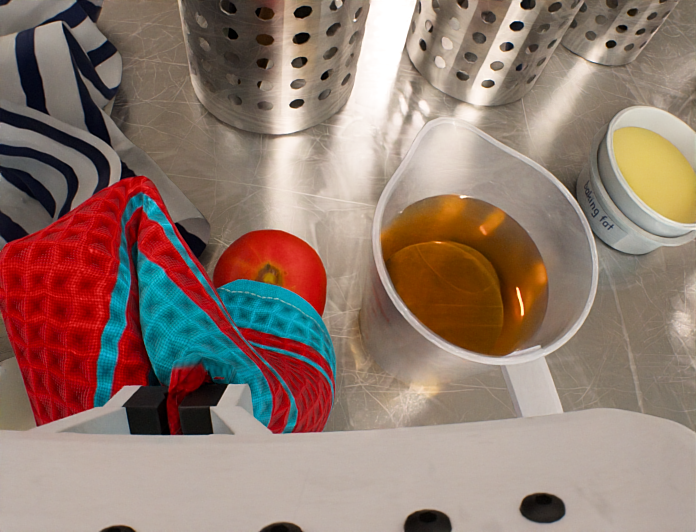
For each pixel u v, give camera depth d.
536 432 0.083
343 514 0.066
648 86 0.438
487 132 0.388
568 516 0.061
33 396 0.159
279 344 0.239
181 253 0.179
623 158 0.345
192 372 0.131
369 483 0.073
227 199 0.339
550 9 0.385
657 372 0.333
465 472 0.074
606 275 0.356
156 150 0.345
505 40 0.331
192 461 0.080
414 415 0.303
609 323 0.342
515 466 0.074
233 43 0.283
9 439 0.085
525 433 0.084
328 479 0.074
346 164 0.360
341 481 0.074
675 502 0.058
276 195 0.344
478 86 0.375
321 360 0.244
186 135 0.353
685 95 0.443
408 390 0.308
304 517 0.066
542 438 0.081
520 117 0.398
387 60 0.401
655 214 0.308
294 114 0.343
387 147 0.370
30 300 0.153
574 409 0.316
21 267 0.155
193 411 0.123
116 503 0.068
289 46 0.285
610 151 0.322
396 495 0.070
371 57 0.400
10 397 0.199
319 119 0.362
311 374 0.221
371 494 0.070
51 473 0.075
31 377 0.156
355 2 0.281
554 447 0.078
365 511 0.066
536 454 0.077
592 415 0.087
